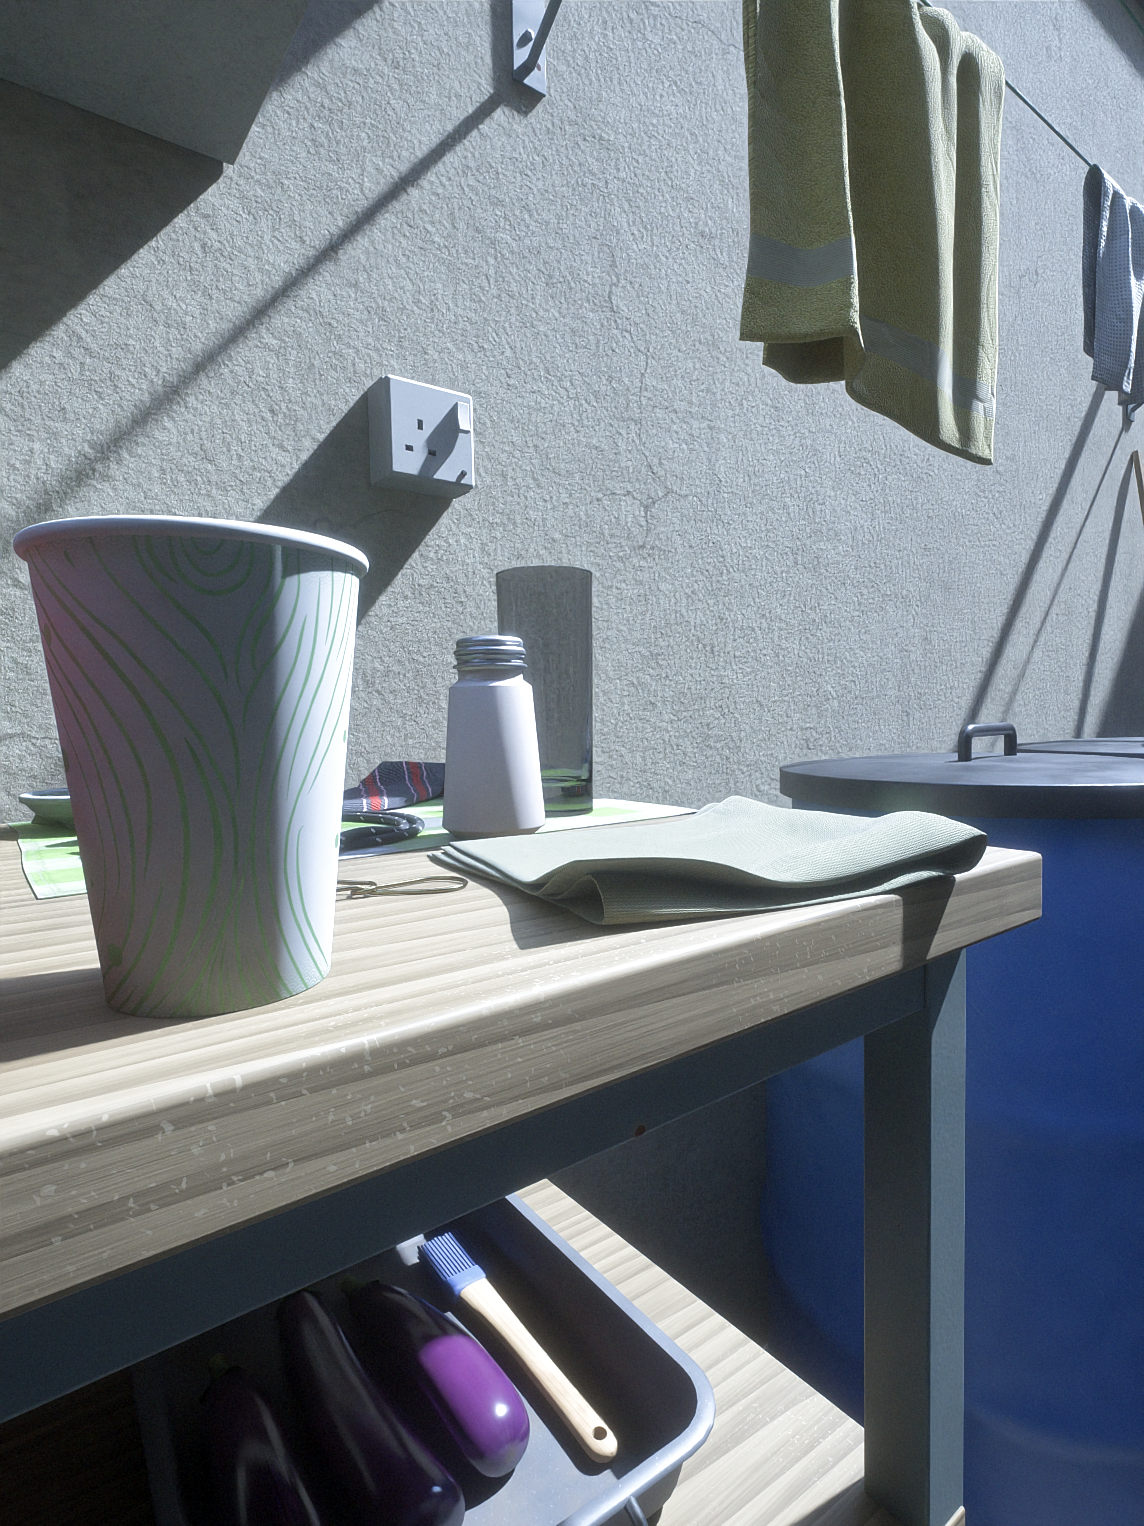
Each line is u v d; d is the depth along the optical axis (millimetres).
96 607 167
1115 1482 654
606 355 875
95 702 171
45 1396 162
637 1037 215
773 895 281
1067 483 1597
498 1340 506
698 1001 229
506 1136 229
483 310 781
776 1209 872
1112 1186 641
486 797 415
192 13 499
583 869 249
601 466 876
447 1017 181
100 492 590
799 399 1079
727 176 982
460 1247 577
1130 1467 653
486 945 234
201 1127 149
